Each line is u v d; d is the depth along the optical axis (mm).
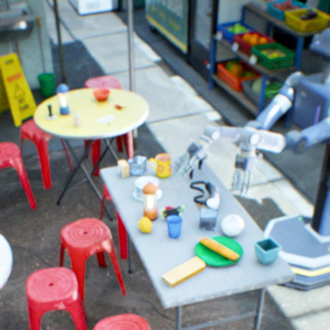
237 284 2404
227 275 2454
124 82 6200
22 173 4173
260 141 2420
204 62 5959
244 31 5277
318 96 2740
